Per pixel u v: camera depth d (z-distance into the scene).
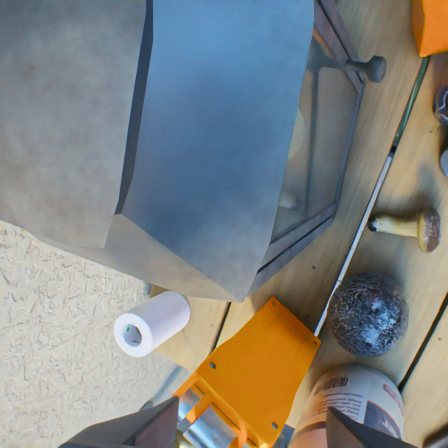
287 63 0.135
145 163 0.124
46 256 0.319
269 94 0.135
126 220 0.130
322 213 0.287
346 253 0.365
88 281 0.386
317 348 0.368
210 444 0.225
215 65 0.125
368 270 0.359
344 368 0.366
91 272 0.385
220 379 0.258
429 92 0.320
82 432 0.131
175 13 0.117
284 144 0.143
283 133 0.141
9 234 0.276
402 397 0.360
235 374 0.271
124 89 0.102
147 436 0.147
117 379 0.529
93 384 0.473
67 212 0.112
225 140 0.133
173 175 0.129
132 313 0.372
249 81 0.131
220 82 0.127
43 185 0.110
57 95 0.103
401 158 0.336
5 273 0.285
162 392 0.724
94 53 0.101
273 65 0.133
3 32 0.104
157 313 0.387
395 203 0.343
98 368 0.470
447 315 0.337
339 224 0.363
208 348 0.434
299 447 0.279
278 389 0.285
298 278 0.385
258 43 0.129
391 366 0.361
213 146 0.132
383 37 0.327
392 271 0.351
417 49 0.318
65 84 0.102
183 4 0.117
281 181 0.146
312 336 0.379
